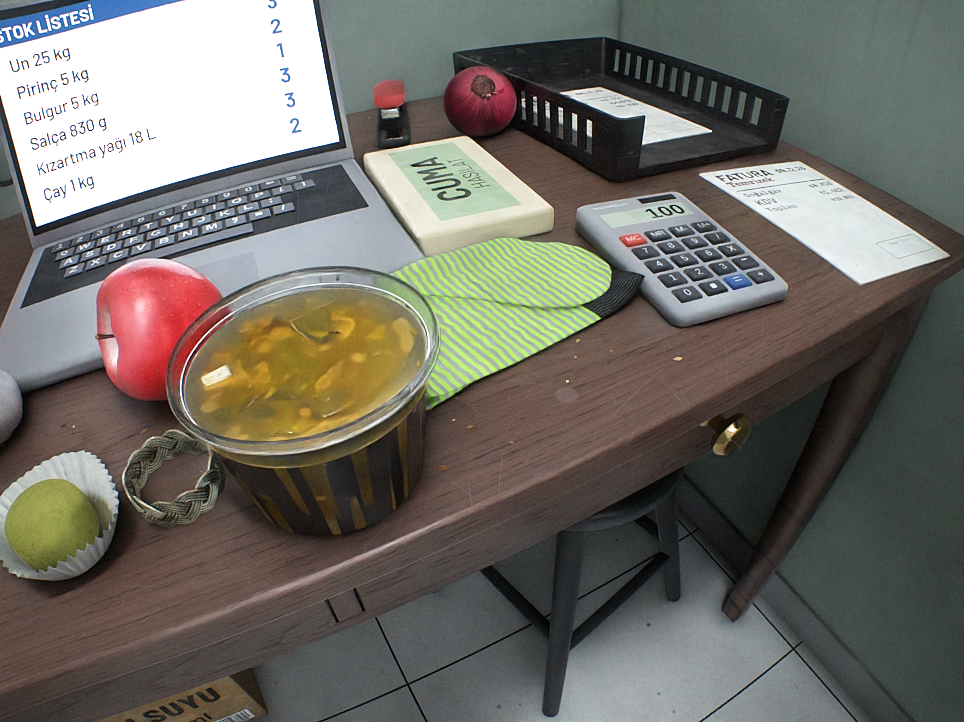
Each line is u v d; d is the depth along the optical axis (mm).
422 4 703
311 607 317
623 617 979
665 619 970
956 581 598
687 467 1104
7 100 414
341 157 557
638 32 824
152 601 228
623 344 354
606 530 1122
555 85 796
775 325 365
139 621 220
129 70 452
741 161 585
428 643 956
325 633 344
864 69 529
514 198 462
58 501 229
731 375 330
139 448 298
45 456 292
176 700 706
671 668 898
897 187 550
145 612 224
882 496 693
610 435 299
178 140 492
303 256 416
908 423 628
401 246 421
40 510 223
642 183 535
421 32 726
